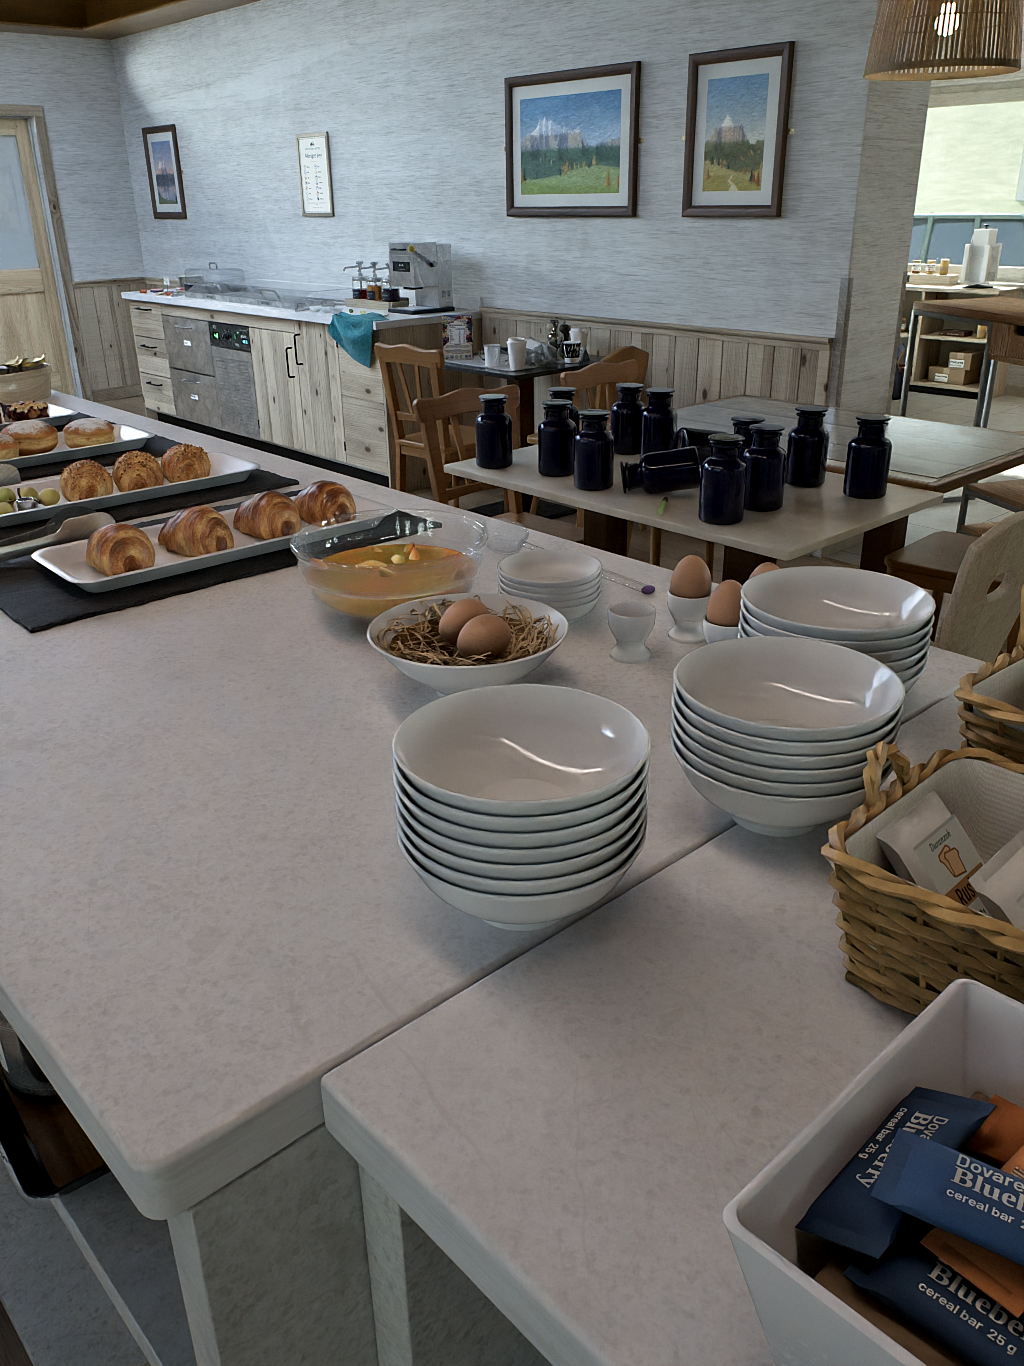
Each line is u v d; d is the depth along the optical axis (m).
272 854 0.781
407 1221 0.612
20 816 0.836
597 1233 0.492
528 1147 0.537
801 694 0.833
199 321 6.815
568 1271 0.475
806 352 4.442
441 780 0.700
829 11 3.987
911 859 0.636
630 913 0.710
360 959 0.672
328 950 0.681
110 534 1.322
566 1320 0.456
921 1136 0.442
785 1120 0.550
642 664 1.083
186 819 0.827
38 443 1.956
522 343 4.766
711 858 0.767
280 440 6.493
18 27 7.331
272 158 6.885
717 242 4.625
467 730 0.737
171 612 1.244
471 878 0.629
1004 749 0.754
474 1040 0.606
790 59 4.131
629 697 1.013
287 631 1.183
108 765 0.909
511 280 5.610
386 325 5.444
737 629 1.033
